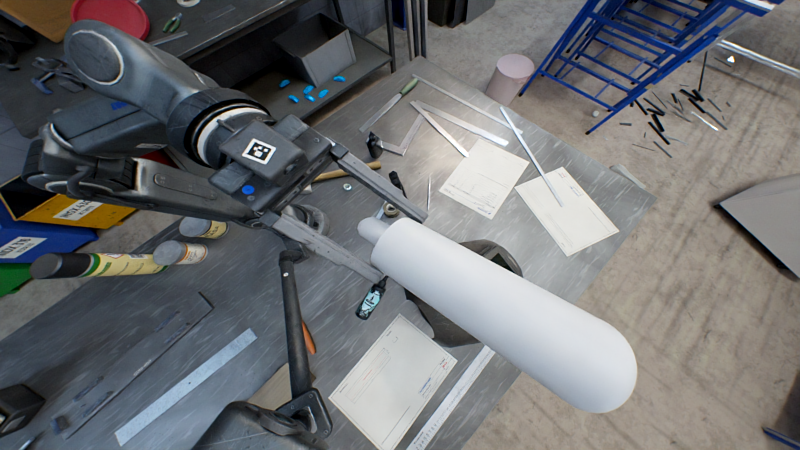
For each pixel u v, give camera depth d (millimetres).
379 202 656
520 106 1906
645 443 1156
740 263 1446
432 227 628
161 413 494
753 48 2088
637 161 1709
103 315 566
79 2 887
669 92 1929
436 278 136
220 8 1007
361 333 542
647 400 1216
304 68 1526
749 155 1710
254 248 617
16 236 1241
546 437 1171
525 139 721
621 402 96
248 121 126
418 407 491
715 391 1224
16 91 857
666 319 1345
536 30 2221
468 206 647
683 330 1325
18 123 804
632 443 1157
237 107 129
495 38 2192
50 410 501
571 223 625
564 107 1894
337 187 675
